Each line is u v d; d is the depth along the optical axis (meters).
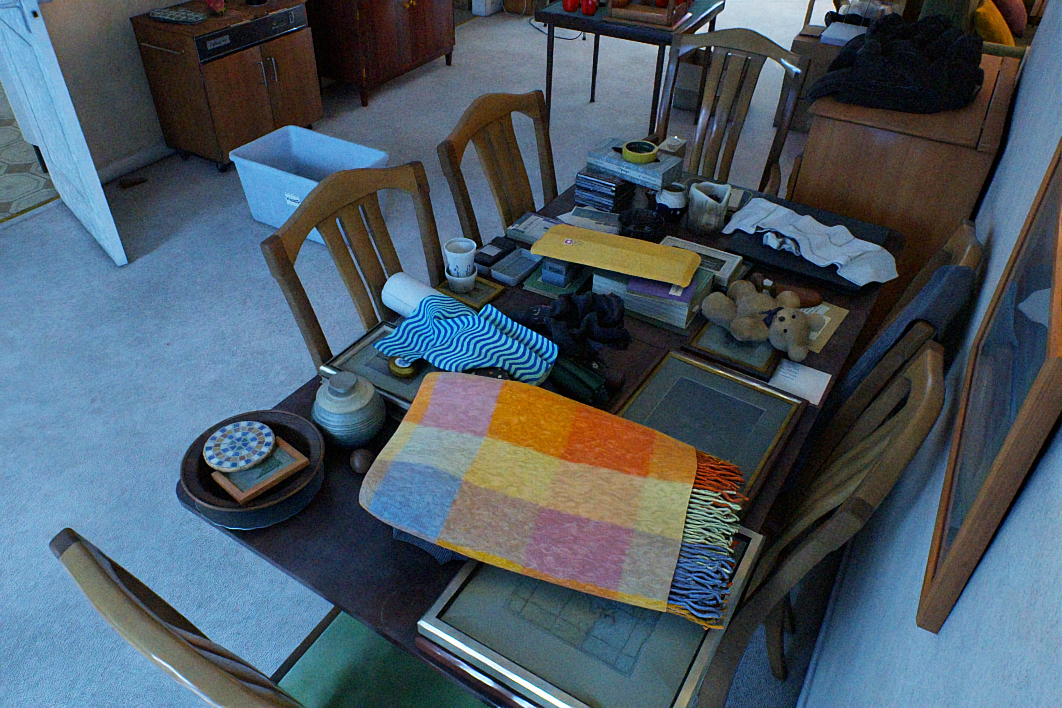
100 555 0.964
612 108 4.750
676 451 1.258
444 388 1.308
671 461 1.228
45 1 2.660
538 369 1.461
